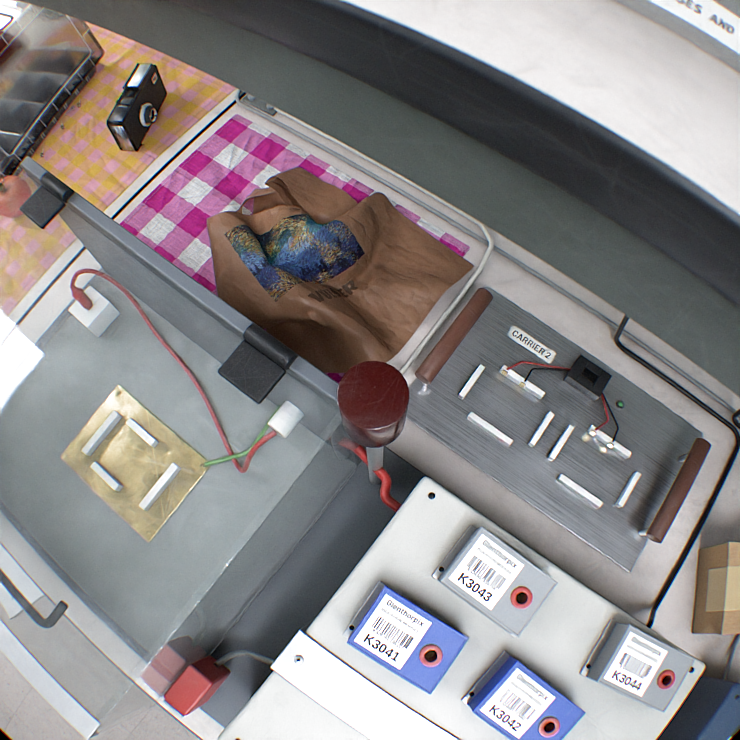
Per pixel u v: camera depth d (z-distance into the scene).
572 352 0.662
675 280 0.174
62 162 0.783
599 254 0.190
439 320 0.675
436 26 0.146
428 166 0.213
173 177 0.762
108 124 0.722
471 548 0.418
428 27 0.146
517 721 0.372
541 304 0.688
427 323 0.681
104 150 0.786
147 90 0.757
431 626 0.399
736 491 0.603
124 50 0.867
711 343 0.185
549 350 0.663
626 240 0.175
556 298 0.690
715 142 0.132
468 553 0.417
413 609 0.404
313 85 0.213
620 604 0.567
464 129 0.167
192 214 0.739
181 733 1.282
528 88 0.139
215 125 0.794
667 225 0.143
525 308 0.686
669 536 0.590
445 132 0.190
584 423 0.633
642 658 0.383
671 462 0.614
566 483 0.600
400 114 0.197
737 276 0.138
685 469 0.561
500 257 0.710
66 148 0.792
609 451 0.621
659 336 0.203
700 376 0.653
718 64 0.144
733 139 0.133
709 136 0.133
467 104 0.156
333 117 0.224
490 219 0.215
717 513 0.595
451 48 0.144
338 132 0.231
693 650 0.542
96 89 0.835
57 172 0.776
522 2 0.151
